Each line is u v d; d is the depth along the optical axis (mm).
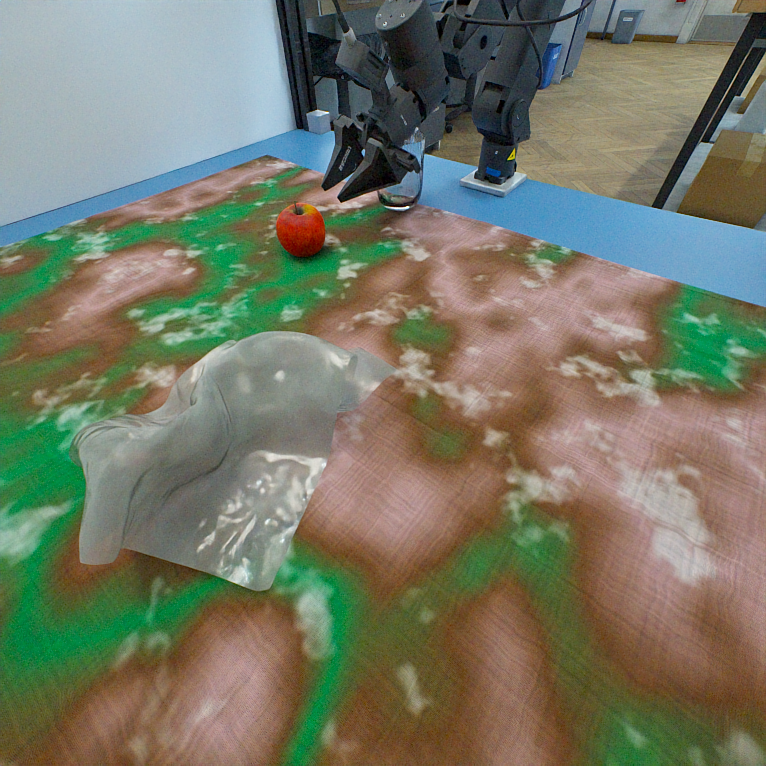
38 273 520
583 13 3697
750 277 491
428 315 451
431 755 206
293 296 480
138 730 215
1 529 290
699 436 334
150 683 228
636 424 343
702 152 2123
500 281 494
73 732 215
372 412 356
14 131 578
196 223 612
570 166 2588
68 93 604
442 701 220
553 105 3547
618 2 5417
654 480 308
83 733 215
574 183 2405
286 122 906
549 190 678
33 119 587
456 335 426
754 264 510
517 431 340
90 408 365
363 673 229
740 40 1232
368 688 224
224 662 233
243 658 234
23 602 257
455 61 486
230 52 752
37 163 611
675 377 380
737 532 280
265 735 212
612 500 296
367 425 346
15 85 560
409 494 302
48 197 638
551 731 212
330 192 685
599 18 5612
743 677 227
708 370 385
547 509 292
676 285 481
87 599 258
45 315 460
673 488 303
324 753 207
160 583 263
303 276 509
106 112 648
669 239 558
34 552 279
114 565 271
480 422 347
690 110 3323
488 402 362
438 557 271
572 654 233
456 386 376
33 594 260
